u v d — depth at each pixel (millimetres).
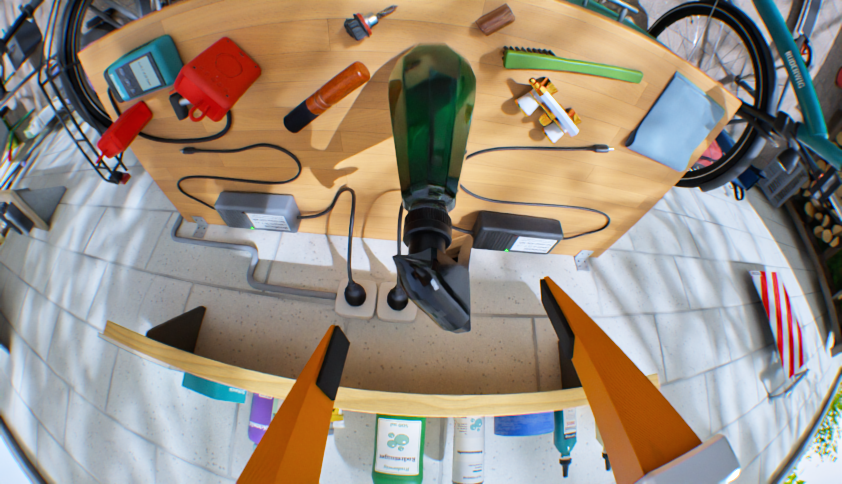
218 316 512
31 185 625
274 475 57
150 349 300
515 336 556
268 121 372
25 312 337
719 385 477
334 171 465
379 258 629
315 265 604
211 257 584
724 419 416
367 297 555
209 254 587
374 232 623
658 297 630
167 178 472
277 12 236
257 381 312
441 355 526
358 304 533
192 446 355
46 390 262
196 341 472
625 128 341
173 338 400
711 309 617
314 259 612
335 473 385
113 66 202
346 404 313
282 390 311
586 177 438
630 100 300
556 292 96
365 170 462
